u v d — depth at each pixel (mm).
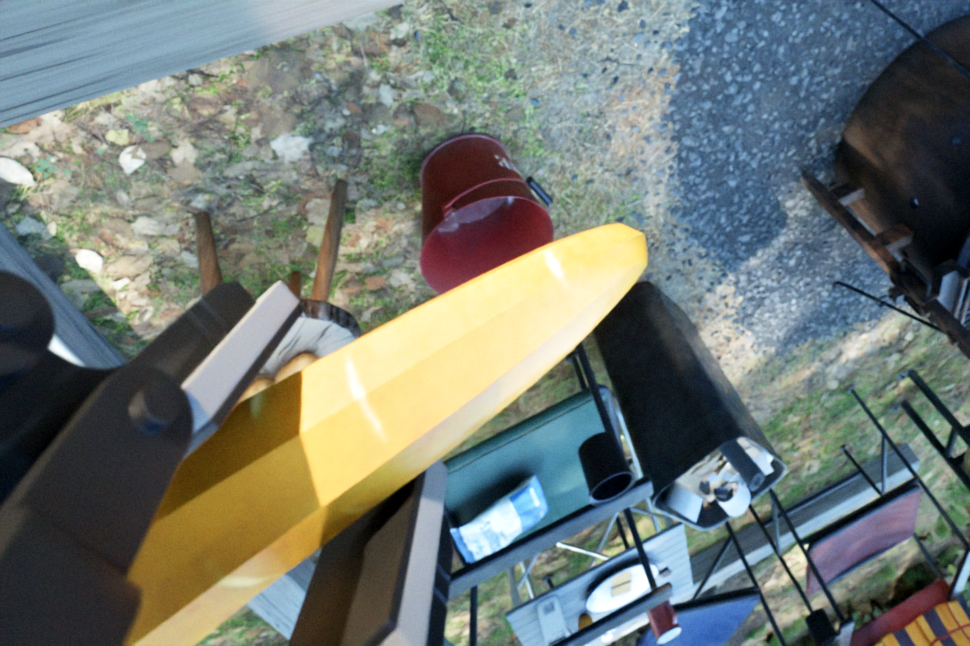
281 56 1225
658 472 1527
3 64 349
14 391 65
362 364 101
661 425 1596
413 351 102
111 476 62
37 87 360
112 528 59
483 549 1391
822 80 1791
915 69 1799
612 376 1768
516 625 1735
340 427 95
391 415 97
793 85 1760
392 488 98
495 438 1327
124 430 66
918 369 2928
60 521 55
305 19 395
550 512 1564
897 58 1852
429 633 87
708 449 1497
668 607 1958
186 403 75
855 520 2361
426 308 108
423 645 80
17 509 53
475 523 1357
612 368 1778
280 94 1260
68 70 362
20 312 64
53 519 55
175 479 90
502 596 2564
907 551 4236
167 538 86
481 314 106
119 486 62
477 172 1316
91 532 57
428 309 108
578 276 111
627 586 1834
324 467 93
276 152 1315
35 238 1225
